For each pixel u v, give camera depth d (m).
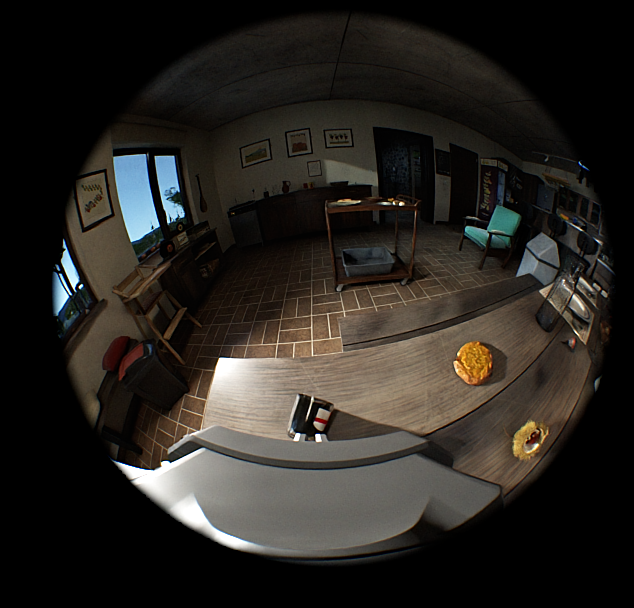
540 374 0.122
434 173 2.705
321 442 0.052
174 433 0.481
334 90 1.393
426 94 1.141
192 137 1.313
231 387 0.229
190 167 1.557
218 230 2.725
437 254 2.156
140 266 0.860
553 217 0.812
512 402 0.121
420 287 1.607
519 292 0.706
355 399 0.214
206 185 2.125
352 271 1.595
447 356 0.242
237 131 1.882
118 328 0.592
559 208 1.210
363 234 2.936
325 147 2.381
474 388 0.176
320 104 1.803
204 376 0.950
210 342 1.243
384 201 1.483
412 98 1.400
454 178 2.744
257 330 1.356
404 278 1.584
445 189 2.922
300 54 0.471
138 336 0.835
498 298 0.713
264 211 2.575
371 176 2.796
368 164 2.647
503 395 0.141
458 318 0.671
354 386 0.232
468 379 0.187
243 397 0.216
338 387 0.233
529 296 0.293
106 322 0.457
